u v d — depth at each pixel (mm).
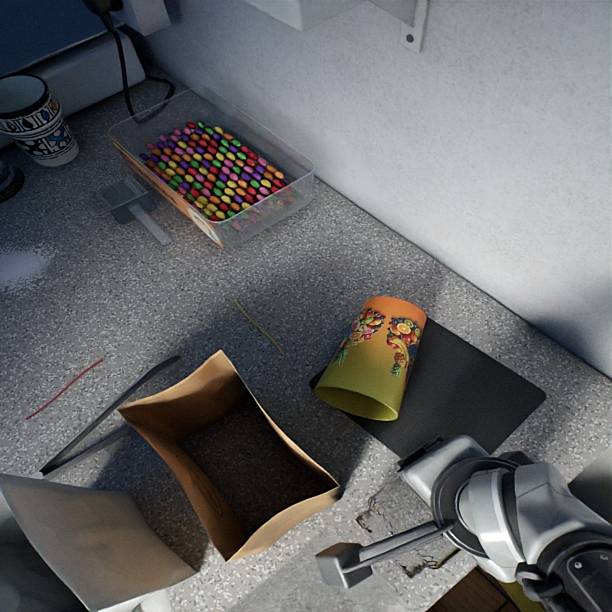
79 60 728
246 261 644
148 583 377
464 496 315
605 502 775
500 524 252
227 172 679
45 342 605
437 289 606
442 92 431
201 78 760
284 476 513
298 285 621
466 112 427
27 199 719
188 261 650
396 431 526
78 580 300
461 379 549
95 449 530
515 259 518
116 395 567
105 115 795
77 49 733
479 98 407
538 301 540
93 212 700
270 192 668
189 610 461
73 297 634
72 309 625
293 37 527
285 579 468
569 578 213
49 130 686
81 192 719
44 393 573
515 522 251
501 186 459
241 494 507
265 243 656
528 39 341
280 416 543
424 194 553
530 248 490
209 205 651
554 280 497
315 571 470
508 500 258
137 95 814
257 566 475
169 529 496
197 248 659
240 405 551
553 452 507
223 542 366
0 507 345
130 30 826
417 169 531
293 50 543
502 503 257
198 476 437
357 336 512
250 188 661
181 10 657
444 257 614
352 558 333
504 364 555
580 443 510
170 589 470
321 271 629
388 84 473
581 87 337
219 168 708
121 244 670
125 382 574
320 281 622
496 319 582
